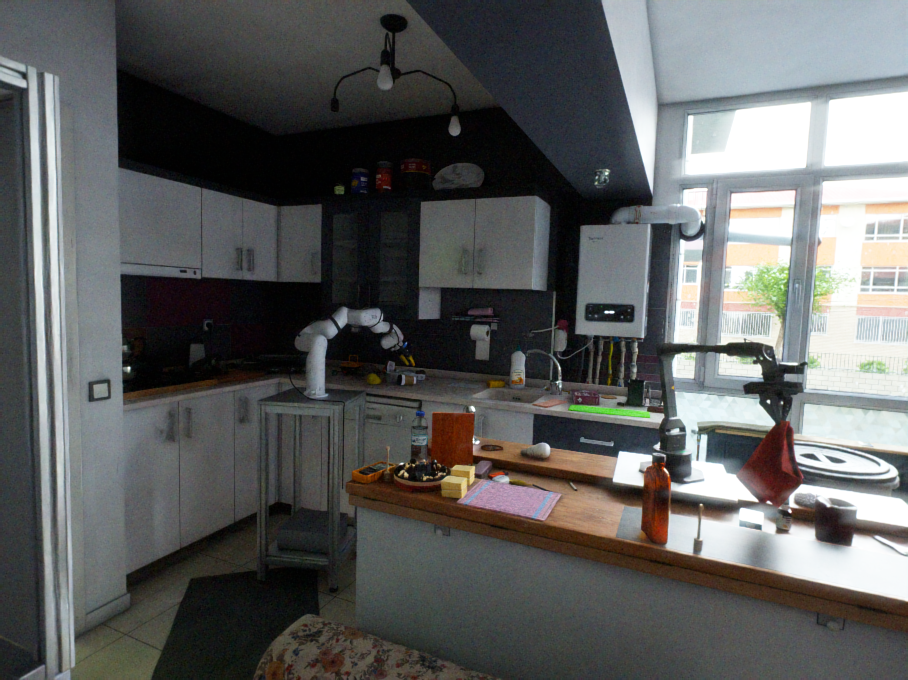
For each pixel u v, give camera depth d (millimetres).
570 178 2668
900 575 1128
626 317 2870
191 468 2648
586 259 2942
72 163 1942
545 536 1331
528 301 3117
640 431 2330
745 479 1383
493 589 1429
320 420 3075
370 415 2943
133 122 2848
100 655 1962
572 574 1334
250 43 2430
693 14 2072
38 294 647
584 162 2357
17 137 635
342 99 3087
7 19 1744
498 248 2838
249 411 2986
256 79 2837
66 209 1932
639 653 1276
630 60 1640
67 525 695
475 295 3256
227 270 3108
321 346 2516
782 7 2005
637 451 2340
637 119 1958
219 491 2822
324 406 2358
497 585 1423
